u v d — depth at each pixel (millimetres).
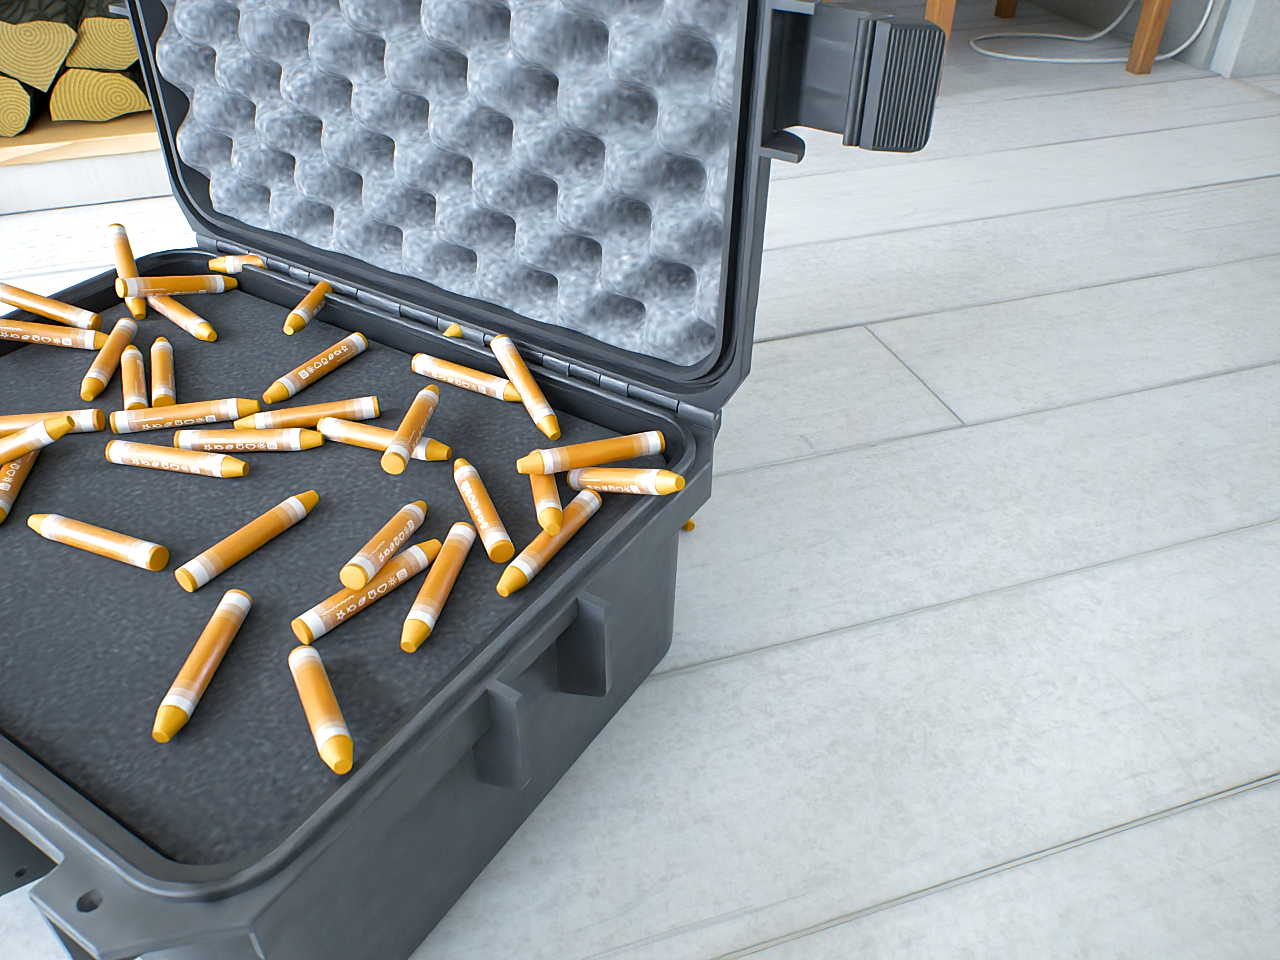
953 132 1234
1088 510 670
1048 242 992
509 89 489
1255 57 1395
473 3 482
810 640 581
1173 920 448
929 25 384
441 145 521
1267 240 996
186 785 358
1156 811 492
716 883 462
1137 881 463
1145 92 1356
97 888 316
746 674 559
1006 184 1106
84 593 433
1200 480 696
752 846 476
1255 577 620
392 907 403
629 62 438
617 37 439
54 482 493
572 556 436
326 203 600
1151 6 1368
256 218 644
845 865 469
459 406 545
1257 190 1094
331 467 503
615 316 532
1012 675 559
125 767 364
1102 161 1159
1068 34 1580
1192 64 1446
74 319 590
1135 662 566
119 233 635
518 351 559
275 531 456
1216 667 563
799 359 819
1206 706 542
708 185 450
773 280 928
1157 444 729
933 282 925
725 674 559
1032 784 503
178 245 984
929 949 438
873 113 405
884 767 511
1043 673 560
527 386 529
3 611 425
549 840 479
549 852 474
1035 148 1191
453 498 484
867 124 409
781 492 685
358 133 561
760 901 455
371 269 596
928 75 395
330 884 336
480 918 448
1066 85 1379
